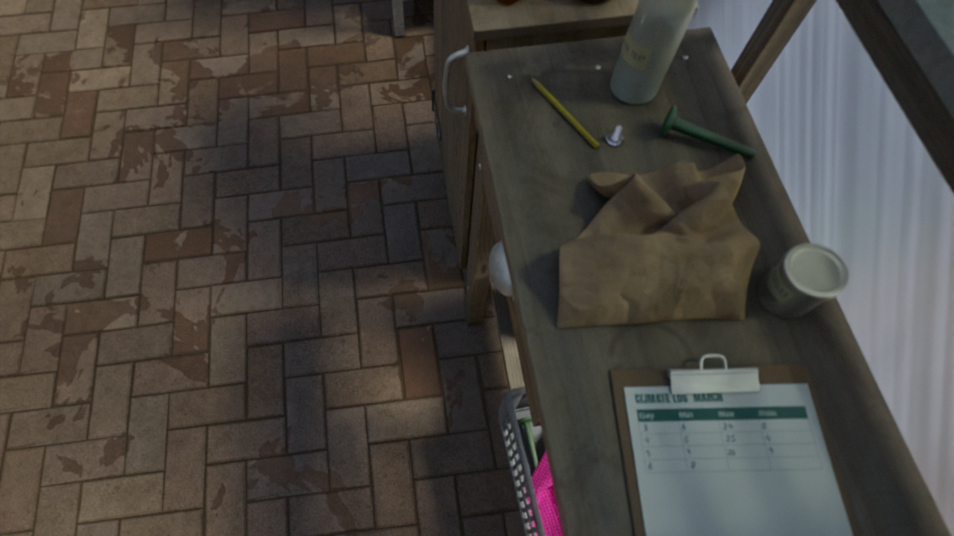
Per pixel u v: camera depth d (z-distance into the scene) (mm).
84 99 1843
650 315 602
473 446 1370
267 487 1336
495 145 716
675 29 634
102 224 1645
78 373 1459
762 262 643
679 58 773
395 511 1311
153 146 1765
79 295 1551
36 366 1468
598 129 724
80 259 1599
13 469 1361
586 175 695
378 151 1741
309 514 1311
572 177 694
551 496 1092
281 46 1930
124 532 1301
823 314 615
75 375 1457
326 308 1525
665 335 608
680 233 619
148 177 1712
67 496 1334
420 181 1690
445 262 1577
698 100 742
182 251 1604
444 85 943
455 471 1347
